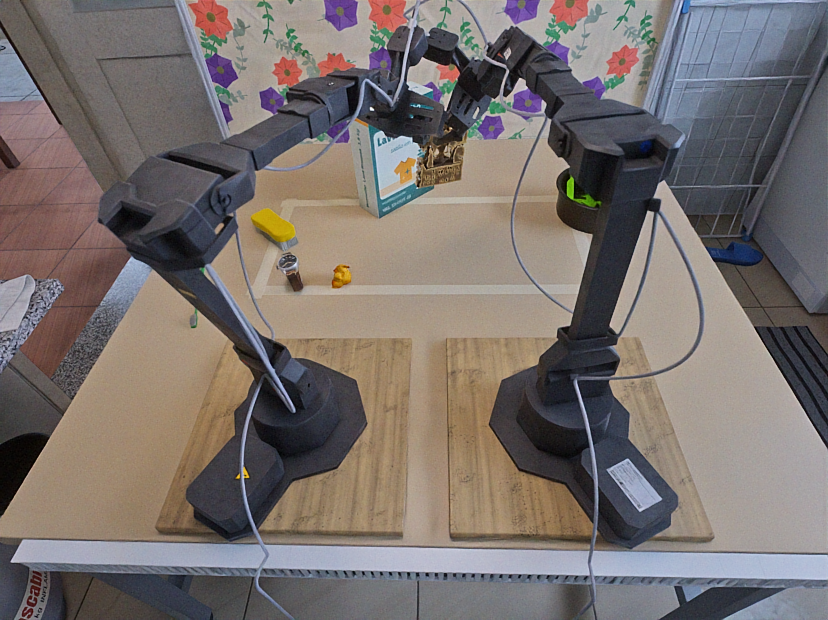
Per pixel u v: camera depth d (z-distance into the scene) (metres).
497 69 0.700
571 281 0.977
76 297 2.097
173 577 1.097
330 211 1.185
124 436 0.773
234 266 1.055
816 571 0.601
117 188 0.414
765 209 2.068
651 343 0.858
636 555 0.623
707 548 0.622
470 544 0.638
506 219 1.131
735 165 2.119
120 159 1.923
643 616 1.194
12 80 3.987
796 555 0.614
